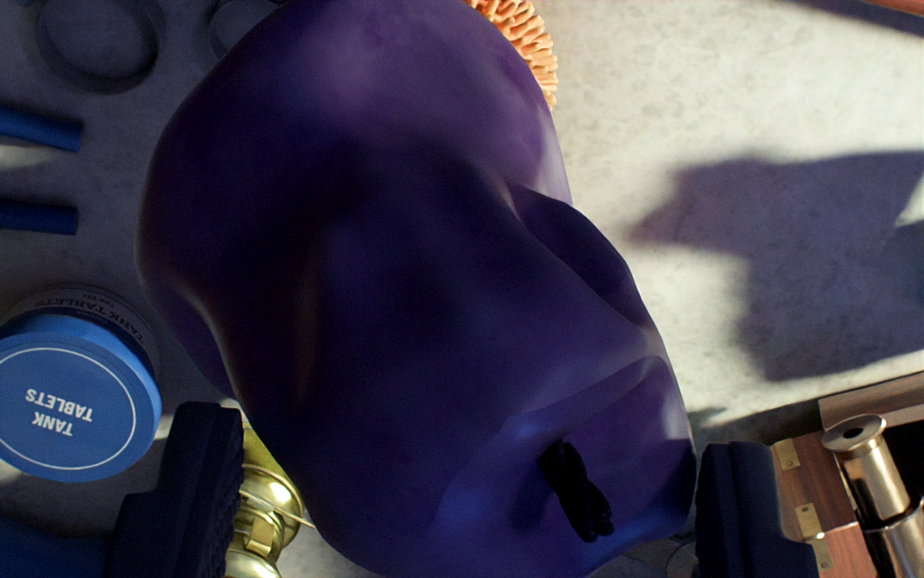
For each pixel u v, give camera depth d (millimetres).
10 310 711
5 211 680
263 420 293
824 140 657
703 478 291
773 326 707
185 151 337
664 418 292
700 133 658
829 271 691
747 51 637
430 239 284
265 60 328
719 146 661
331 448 280
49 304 693
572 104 653
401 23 337
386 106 329
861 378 720
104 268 706
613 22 633
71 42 648
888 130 654
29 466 712
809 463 697
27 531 769
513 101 340
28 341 675
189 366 733
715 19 631
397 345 275
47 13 641
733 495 280
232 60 334
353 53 331
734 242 685
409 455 273
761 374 721
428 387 269
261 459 730
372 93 330
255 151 326
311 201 314
